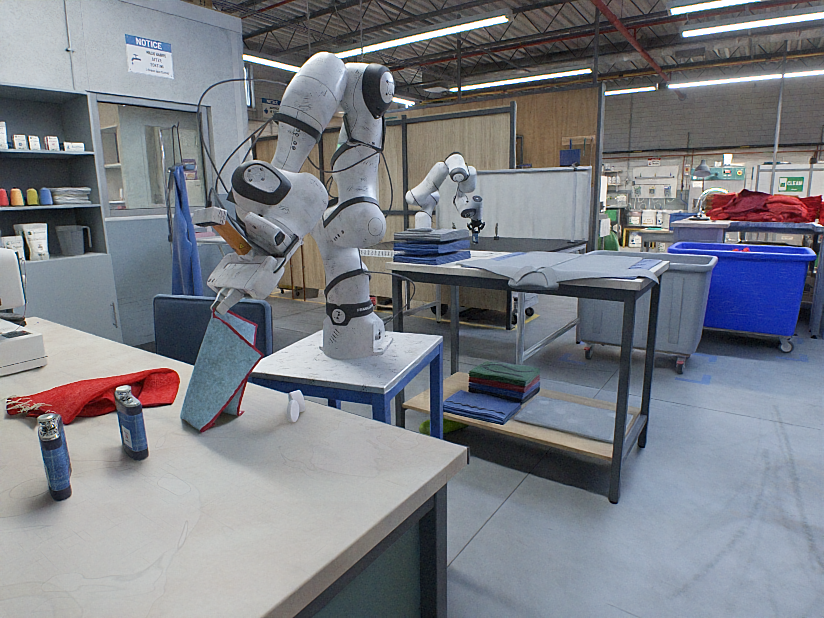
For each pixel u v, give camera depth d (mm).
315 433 880
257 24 6942
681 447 2371
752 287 3677
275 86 8239
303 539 604
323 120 1064
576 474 2171
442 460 782
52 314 3001
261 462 784
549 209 4044
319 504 674
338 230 1226
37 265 2907
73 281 3080
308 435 873
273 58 6640
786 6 6404
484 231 4406
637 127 10815
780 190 7049
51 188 3095
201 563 563
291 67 6908
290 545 593
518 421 2263
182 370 1217
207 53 4105
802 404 2798
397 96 9438
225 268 977
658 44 7447
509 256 2433
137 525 630
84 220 3352
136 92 3678
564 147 6221
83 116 3111
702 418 2669
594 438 2081
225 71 4261
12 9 2988
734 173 8697
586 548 1708
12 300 1186
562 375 3365
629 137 10921
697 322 3205
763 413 2702
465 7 5412
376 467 765
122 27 3538
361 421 924
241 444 843
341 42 6351
